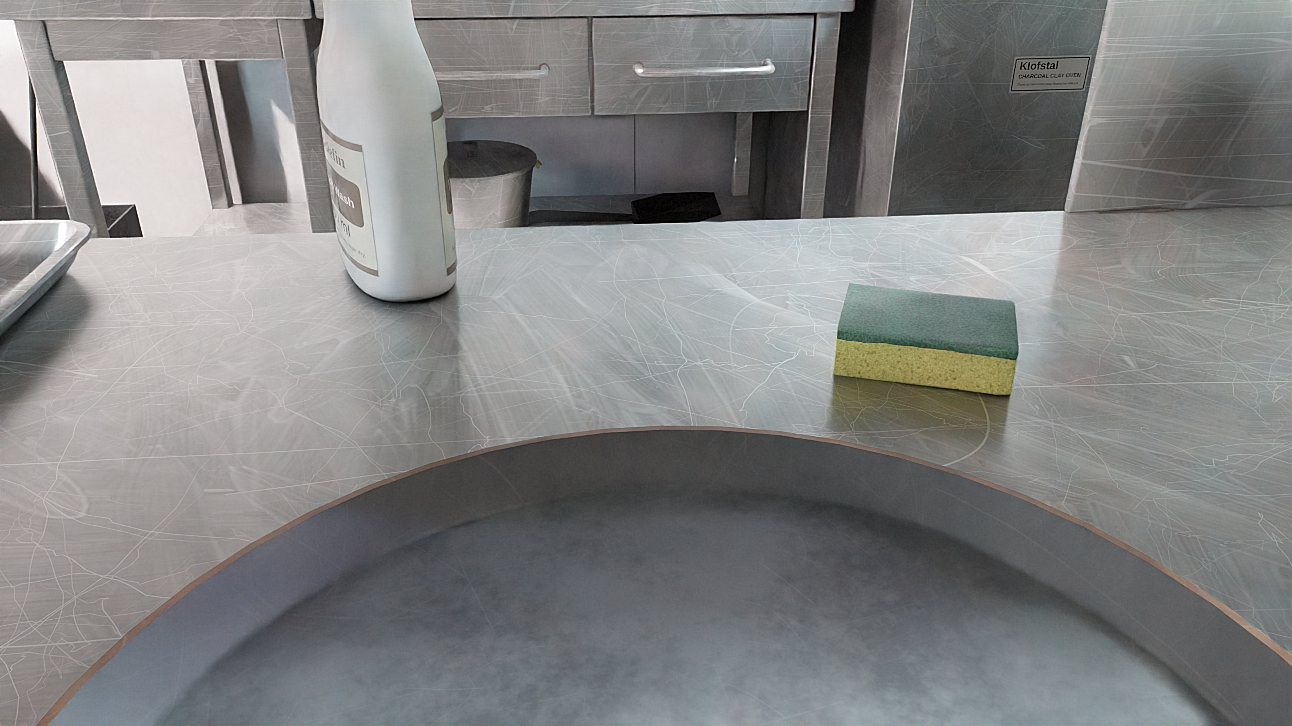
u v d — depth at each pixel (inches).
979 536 14.45
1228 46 25.16
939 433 17.44
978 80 58.09
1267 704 11.57
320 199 65.33
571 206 91.96
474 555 14.30
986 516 14.46
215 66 87.95
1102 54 24.99
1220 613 12.31
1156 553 14.66
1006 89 58.47
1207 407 18.23
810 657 12.59
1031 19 56.78
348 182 20.95
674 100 64.30
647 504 15.35
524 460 15.43
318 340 20.46
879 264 23.91
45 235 23.66
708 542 14.55
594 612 13.29
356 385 18.86
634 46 62.59
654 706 11.90
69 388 18.76
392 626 13.06
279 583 13.39
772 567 14.08
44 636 13.19
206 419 17.81
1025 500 14.24
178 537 14.94
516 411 18.05
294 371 19.33
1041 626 13.09
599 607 13.37
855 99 66.78
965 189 61.06
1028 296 22.35
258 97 89.41
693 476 15.74
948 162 60.19
